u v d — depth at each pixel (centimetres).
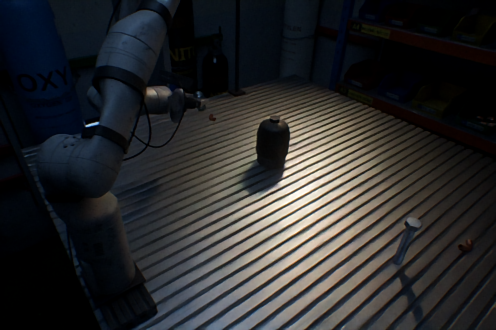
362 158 117.6
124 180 103.5
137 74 56.8
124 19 58.0
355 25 154.8
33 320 155.0
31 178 172.4
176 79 87.0
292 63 227.8
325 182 105.8
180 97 86.9
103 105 53.7
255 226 89.4
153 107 85.6
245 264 79.4
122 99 54.8
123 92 54.9
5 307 159.9
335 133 133.2
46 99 136.1
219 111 143.7
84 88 168.8
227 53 215.8
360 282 76.1
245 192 100.7
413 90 155.2
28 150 115.4
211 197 98.4
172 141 122.8
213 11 195.4
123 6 66.4
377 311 70.5
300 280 76.1
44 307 160.3
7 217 173.8
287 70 232.1
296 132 131.1
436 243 86.4
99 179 51.7
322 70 241.5
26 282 170.9
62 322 154.6
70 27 152.6
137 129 129.9
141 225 88.6
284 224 90.3
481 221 93.6
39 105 136.6
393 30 142.6
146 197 97.8
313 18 212.9
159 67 147.5
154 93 85.6
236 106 148.2
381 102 158.8
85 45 160.0
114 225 60.4
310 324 67.7
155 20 59.3
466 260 82.3
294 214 93.6
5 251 181.5
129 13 66.8
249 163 114.3
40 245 190.4
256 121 137.4
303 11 208.4
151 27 58.7
